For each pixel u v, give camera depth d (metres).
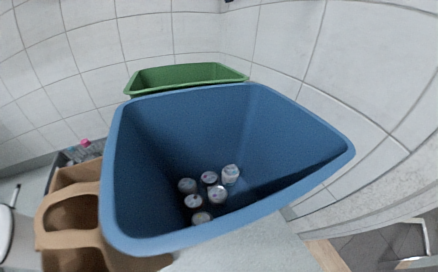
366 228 0.182
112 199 0.103
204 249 0.381
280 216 0.486
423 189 0.090
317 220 0.309
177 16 0.381
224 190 0.460
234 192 0.564
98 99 0.489
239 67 0.467
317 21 0.168
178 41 0.465
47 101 0.354
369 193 0.176
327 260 0.318
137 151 0.248
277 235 0.425
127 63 0.446
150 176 0.272
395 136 0.131
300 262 0.333
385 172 0.152
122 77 0.477
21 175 0.415
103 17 0.267
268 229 0.446
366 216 0.184
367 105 0.163
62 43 0.250
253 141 0.456
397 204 0.128
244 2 0.290
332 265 0.297
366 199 0.181
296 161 0.306
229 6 0.356
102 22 0.279
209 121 0.378
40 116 0.367
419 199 0.095
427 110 0.080
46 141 0.454
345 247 0.348
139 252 0.072
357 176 0.204
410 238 0.272
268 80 0.363
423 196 0.089
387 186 0.144
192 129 0.373
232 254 0.371
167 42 0.451
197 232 0.092
